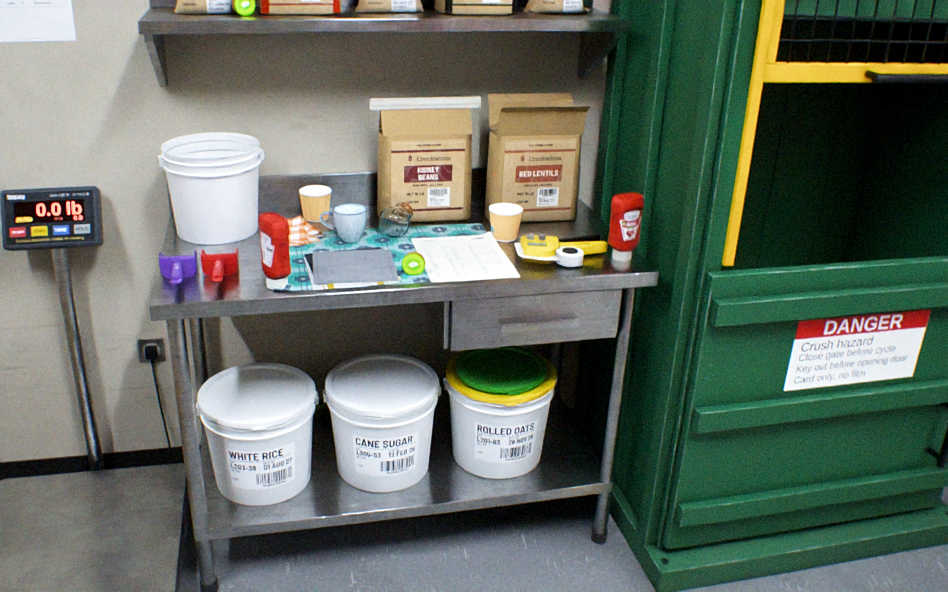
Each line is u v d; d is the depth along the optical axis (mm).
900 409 2314
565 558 2431
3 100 2177
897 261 2115
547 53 2452
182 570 2334
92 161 2290
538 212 2394
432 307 2212
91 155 2283
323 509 2261
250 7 2030
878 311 2114
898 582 2361
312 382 2317
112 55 2194
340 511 2256
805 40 1815
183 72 2251
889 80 1819
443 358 2783
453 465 2458
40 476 2514
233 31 1974
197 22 1949
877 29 2533
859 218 2770
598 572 2382
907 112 2521
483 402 2292
